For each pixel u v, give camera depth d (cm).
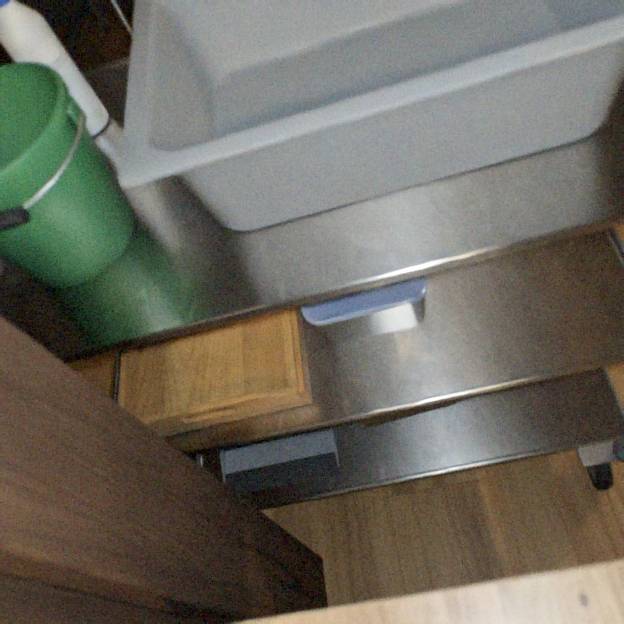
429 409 120.3
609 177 60.5
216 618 81.0
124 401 97.0
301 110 78.2
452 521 133.6
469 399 120.7
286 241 67.7
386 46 80.2
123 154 59.0
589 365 82.8
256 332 101.0
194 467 79.4
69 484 52.6
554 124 60.7
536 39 73.2
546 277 92.8
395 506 138.5
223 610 78.2
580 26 67.2
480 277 95.9
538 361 86.3
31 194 59.7
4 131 71.9
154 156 57.5
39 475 49.0
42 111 70.7
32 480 48.1
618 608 45.4
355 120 56.5
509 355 87.9
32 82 67.5
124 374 99.4
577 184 61.1
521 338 88.7
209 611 75.7
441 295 96.1
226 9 79.8
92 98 85.3
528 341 88.2
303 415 91.8
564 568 123.2
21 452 47.6
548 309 90.0
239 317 63.6
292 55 84.6
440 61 75.8
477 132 60.2
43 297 73.6
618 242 91.7
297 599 110.1
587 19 65.3
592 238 94.1
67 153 61.1
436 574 129.0
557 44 50.7
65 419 54.3
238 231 70.5
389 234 64.3
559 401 115.7
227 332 102.6
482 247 58.9
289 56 84.7
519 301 91.9
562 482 131.6
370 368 92.9
